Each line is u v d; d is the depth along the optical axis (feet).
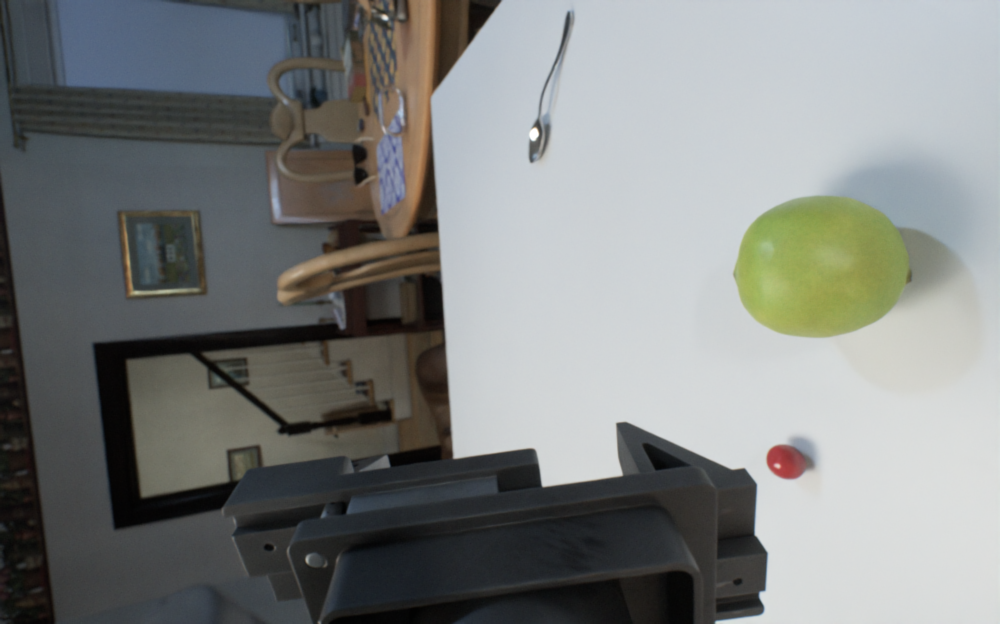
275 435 19.001
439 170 3.180
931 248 0.774
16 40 9.494
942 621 0.800
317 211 11.089
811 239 0.747
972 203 0.724
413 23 3.518
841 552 0.945
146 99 10.086
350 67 5.555
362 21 3.483
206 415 18.158
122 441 10.307
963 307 0.743
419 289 10.763
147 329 10.429
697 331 1.240
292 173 6.842
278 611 10.011
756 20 1.022
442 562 0.392
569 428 1.881
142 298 10.376
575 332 1.784
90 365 10.112
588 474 1.779
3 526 9.728
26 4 9.478
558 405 1.947
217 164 10.752
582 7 1.586
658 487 0.418
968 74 0.716
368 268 4.212
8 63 9.467
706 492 0.418
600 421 1.680
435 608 0.388
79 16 9.853
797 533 1.028
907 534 0.838
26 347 9.740
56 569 10.055
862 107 0.850
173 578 10.786
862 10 0.838
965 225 0.733
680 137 1.241
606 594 0.397
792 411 1.017
